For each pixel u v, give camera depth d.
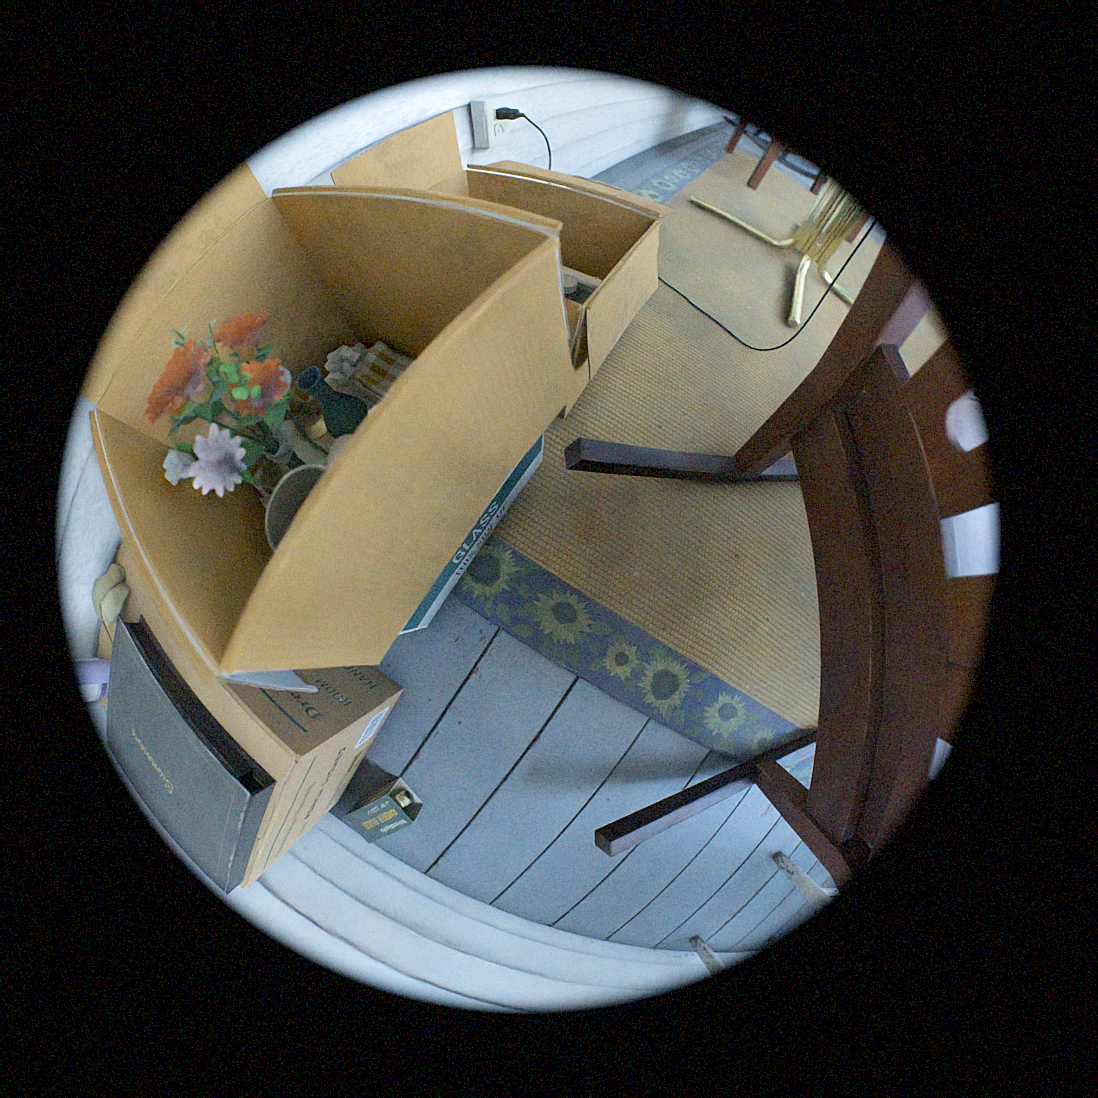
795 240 0.627
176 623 0.137
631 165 0.792
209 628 0.156
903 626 0.207
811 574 0.558
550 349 0.257
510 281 0.169
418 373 0.159
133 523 0.152
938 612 0.140
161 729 0.198
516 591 0.561
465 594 0.560
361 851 0.454
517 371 0.241
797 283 0.650
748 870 0.459
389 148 0.269
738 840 0.478
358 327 0.487
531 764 0.520
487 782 0.515
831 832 0.222
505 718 0.534
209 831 0.180
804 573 0.559
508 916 0.448
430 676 0.545
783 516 0.576
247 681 0.166
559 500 0.583
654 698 0.531
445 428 0.208
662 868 0.475
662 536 0.573
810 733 0.502
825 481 0.309
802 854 0.454
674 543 0.571
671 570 0.564
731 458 0.534
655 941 0.430
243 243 0.236
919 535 0.165
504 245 0.203
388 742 0.526
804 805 0.303
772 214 0.763
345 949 0.220
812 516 0.345
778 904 0.424
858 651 0.257
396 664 0.548
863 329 0.170
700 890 0.457
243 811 0.189
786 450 0.410
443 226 0.207
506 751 0.525
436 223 0.206
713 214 0.734
